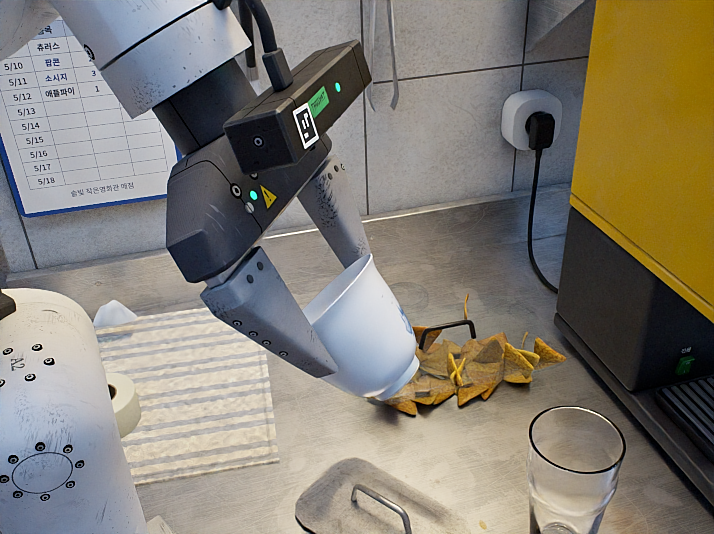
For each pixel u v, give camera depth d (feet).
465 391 2.917
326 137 1.484
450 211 3.757
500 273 3.725
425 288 3.632
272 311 1.175
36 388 1.469
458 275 3.724
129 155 3.152
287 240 3.583
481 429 2.779
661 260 2.411
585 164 2.765
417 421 2.829
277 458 2.674
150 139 3.140
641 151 2.414
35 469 1.448
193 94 1.174
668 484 2.517
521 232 3.953
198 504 2.522
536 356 2.796
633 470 2.576
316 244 3.640
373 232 3.695
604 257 2.748
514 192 3.863
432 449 2.700
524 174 3.851
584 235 2.862
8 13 1.048
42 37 2.819
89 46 1.146
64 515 1.561
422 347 2.923
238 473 2.637
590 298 2.901
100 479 1.578
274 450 2.709
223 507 2.507
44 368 1.519
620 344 2.744
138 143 3.135
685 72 2.144
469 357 3.055
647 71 2.313
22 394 1.454
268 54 1.095
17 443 1.417
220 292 1.117
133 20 1.095
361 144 3.504
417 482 2.568
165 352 3.247
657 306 2.539
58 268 3.369
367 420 2.845
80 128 3.036
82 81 2.942
